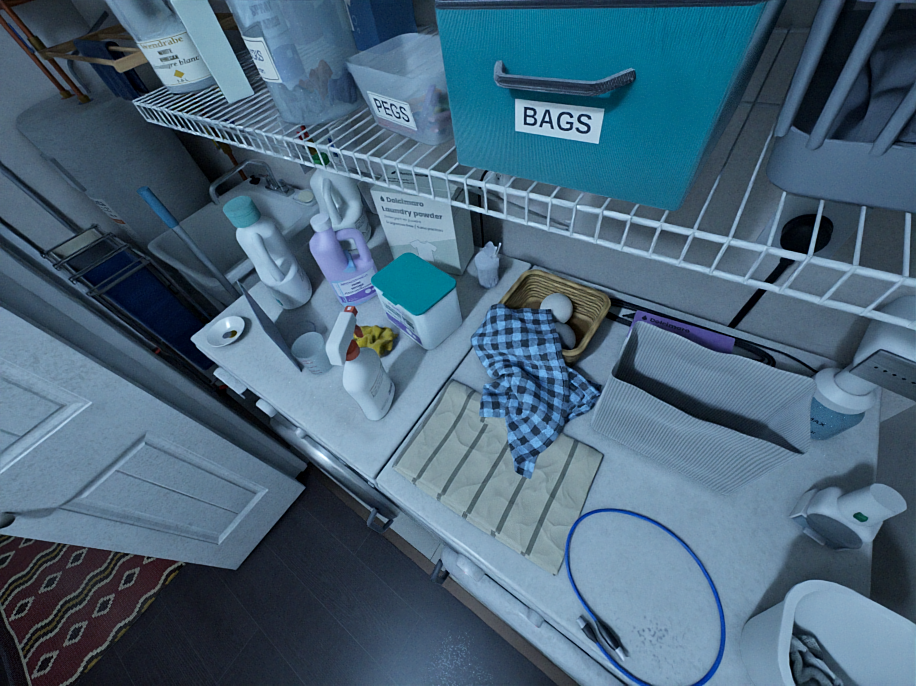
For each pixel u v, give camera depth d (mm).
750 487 588
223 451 1227
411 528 1527
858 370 451
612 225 903
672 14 232
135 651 1413
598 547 569
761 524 557
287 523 1613
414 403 768
